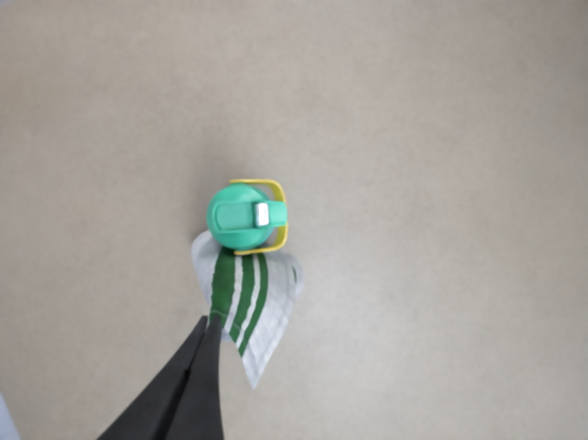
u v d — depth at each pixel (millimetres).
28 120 521
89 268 525
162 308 530
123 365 527
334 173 543
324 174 542
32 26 521
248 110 536
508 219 556
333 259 543
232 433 535
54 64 522
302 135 540
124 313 527
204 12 533
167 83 530
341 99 543
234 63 535
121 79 527
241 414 536
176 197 531
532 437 558
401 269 548
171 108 531
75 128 524
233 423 535
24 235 520
